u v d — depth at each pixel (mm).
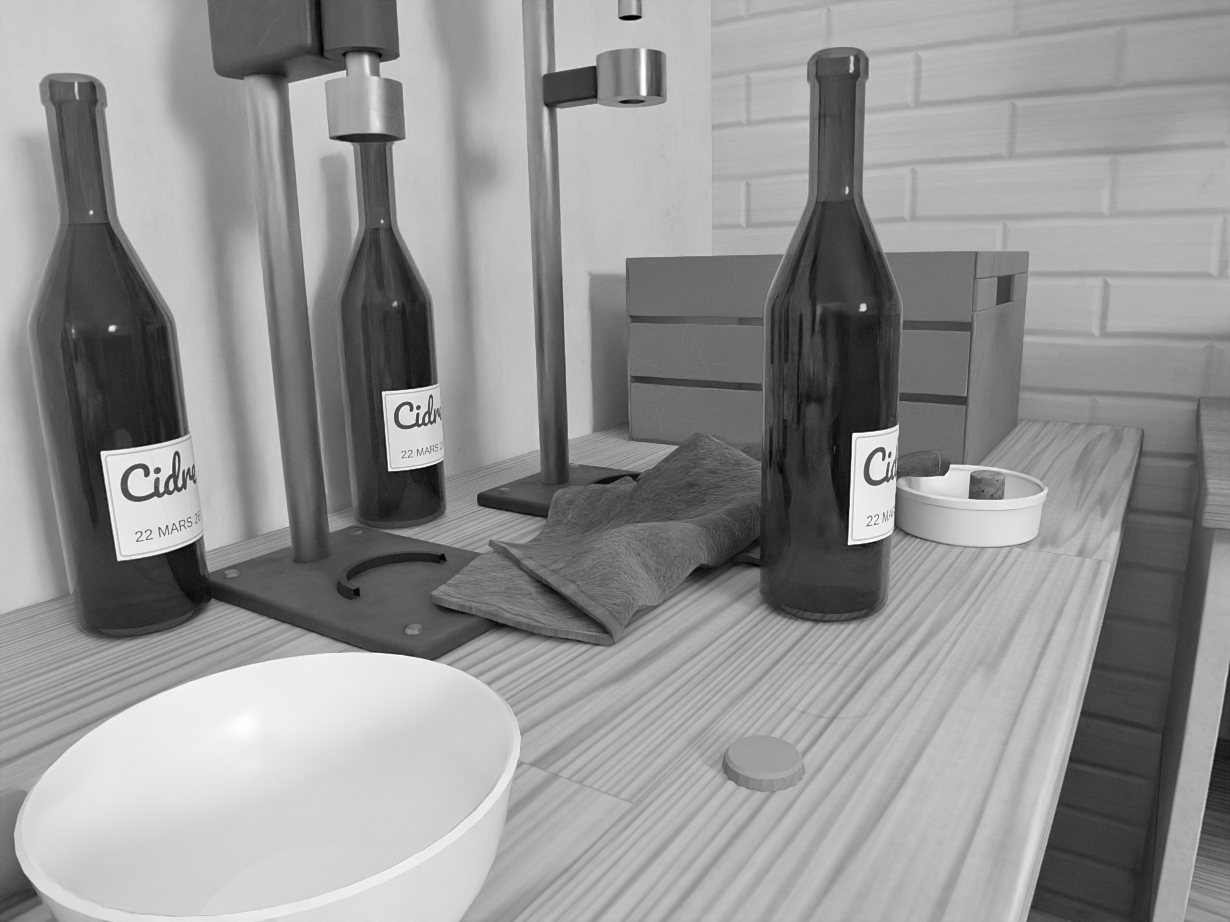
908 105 1052
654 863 288
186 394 604
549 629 458
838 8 1074
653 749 357
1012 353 923
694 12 1130
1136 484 996
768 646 449
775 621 480
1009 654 432
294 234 519
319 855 283
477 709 283
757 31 1137
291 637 473
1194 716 637
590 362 1014
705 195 1205
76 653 456
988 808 311
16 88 492
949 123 1031
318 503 555
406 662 304
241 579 529
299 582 522
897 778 331
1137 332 966
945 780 329
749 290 855
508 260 875
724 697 398
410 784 298
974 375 761
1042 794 318
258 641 468
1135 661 1033
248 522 656
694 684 411
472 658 444
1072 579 528
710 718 380
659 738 365
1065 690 394
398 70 730
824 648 445
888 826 303
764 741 349
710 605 505
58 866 220
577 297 979
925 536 607
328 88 450
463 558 559
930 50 1026
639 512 605
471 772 282
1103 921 1113
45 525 533
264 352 653
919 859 285
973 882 274
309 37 449
